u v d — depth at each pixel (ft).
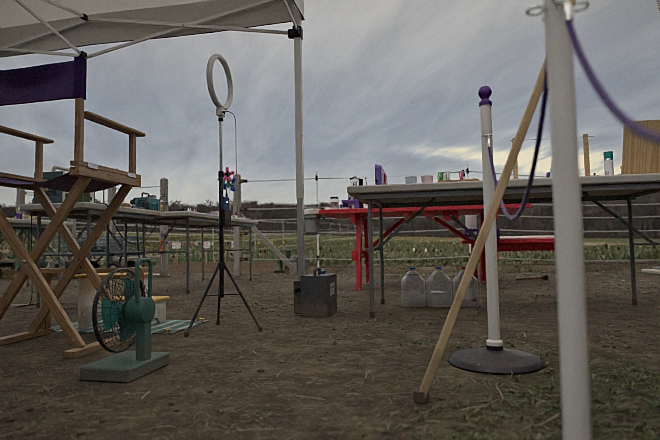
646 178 7.976
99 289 4.951
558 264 2.388
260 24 10.257
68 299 13.224
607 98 1.822
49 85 6.424
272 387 4.593
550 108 2.441
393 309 10.005
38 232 11.477
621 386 4.373
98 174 6.497
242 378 4.929
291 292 14.174
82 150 6.241
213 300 12.376
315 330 7.681
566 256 2.351
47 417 3.842
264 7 10.255
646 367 5.002
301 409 3.955
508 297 11.753
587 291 12.737
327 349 6.248
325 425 3.589
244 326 8.197
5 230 6.434
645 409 3.758
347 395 4.304
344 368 5.260
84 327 8.068
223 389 4.554
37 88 6.470
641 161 8.837
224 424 3.644
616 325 7.534
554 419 3.603
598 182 8.121
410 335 7.099
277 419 3.733
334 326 8.030
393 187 8.783
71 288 17.085
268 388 4.563
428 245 84.044
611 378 4.627
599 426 3.440
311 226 14.744
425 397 4.027
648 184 8.034
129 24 10.870
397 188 8.768
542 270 21.134
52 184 6.763
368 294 13.172
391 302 11.232
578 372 2.306
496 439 3.262
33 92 6.471
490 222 4.000
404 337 6.955
